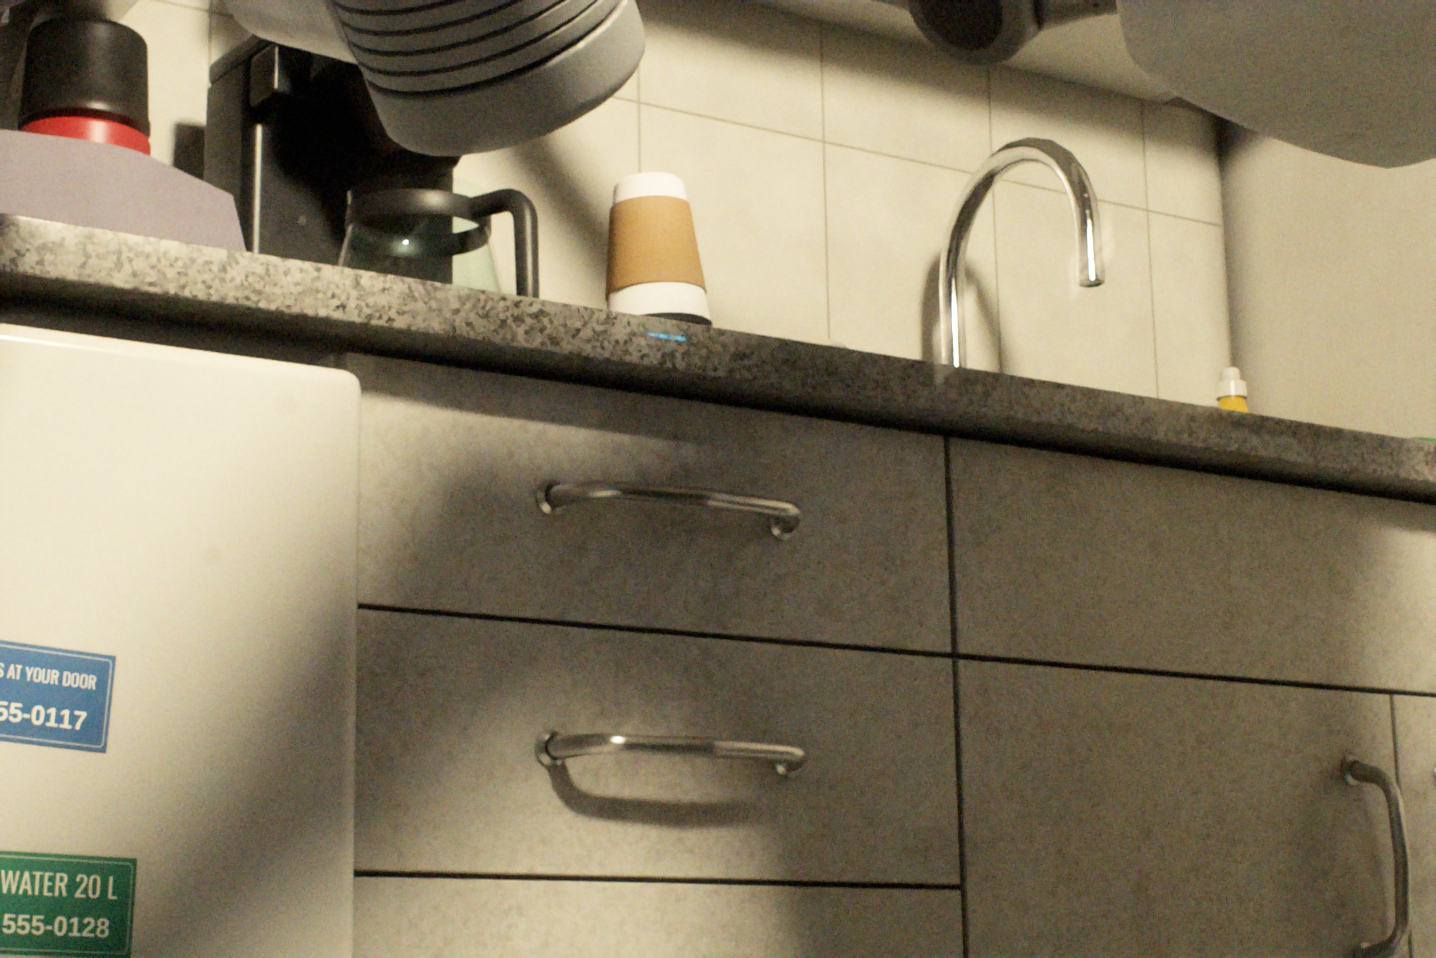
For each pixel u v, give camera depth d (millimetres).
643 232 1508
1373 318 2401
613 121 2194
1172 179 2556
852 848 1499
